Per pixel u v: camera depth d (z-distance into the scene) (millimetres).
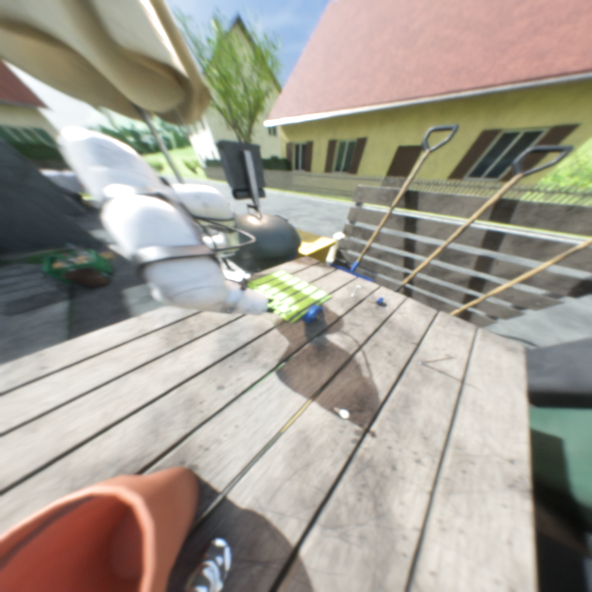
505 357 336
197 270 159
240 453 208
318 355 323
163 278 144
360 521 171
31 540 112
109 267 1684
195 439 217
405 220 945
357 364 311
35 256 1836
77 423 225
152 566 96
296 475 195
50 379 269
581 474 456
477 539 165
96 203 4331
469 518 175
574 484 453
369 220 1089
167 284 146
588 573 356
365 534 165
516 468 207
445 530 168
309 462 204
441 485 194
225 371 291
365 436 232
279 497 181
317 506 177
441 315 430
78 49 448
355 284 535
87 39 466
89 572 134
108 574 139
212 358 309
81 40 452
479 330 395
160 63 554
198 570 136
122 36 468
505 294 856
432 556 157
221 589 141
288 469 198
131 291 1424
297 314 406
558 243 638
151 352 315
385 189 911
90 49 471
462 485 193
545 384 722
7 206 1584
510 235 709
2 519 164
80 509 128
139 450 207
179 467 192
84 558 136
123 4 445
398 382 291
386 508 178
